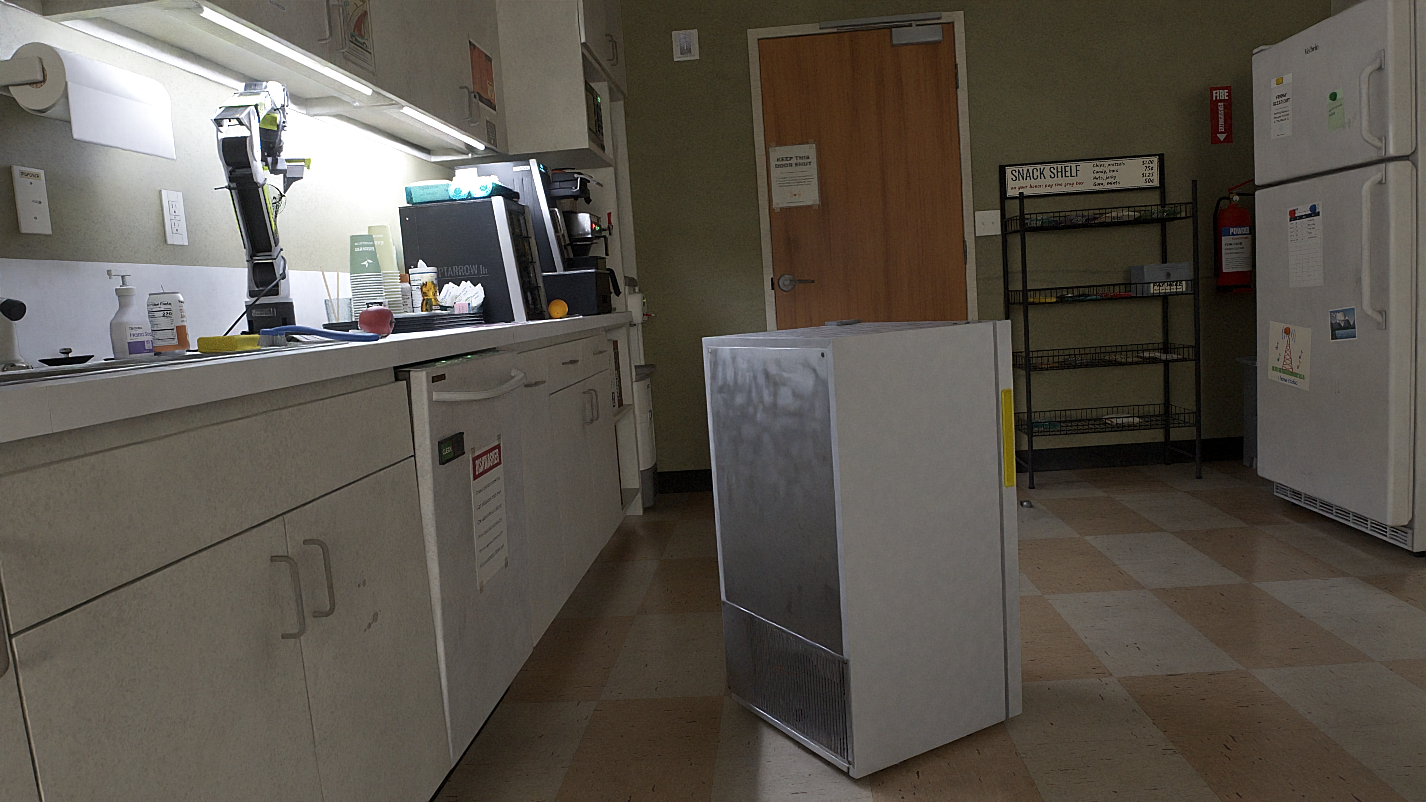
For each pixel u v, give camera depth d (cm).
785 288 449.4
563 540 270.6
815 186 443.7
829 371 169.8
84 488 86.4
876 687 178.6
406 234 295.1
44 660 80.1
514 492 219.5
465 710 182.2
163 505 97.7
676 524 399.9
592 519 311.8
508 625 212.3
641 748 200.0
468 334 193.6
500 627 206.3
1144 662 223.7
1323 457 311.3
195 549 102.6
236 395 109.3
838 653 177.9
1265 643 228.4
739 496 203.4
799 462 181.7
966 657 189.9
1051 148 434.3
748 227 448.3
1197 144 429.5
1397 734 179.0
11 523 77.6
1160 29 424.4
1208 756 177.9
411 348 163.1
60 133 166.6
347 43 212.8
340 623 134.8
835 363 168.6
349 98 246.0
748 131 442.8
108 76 160.7
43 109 151.5
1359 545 298.8
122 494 91.6
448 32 292.0
